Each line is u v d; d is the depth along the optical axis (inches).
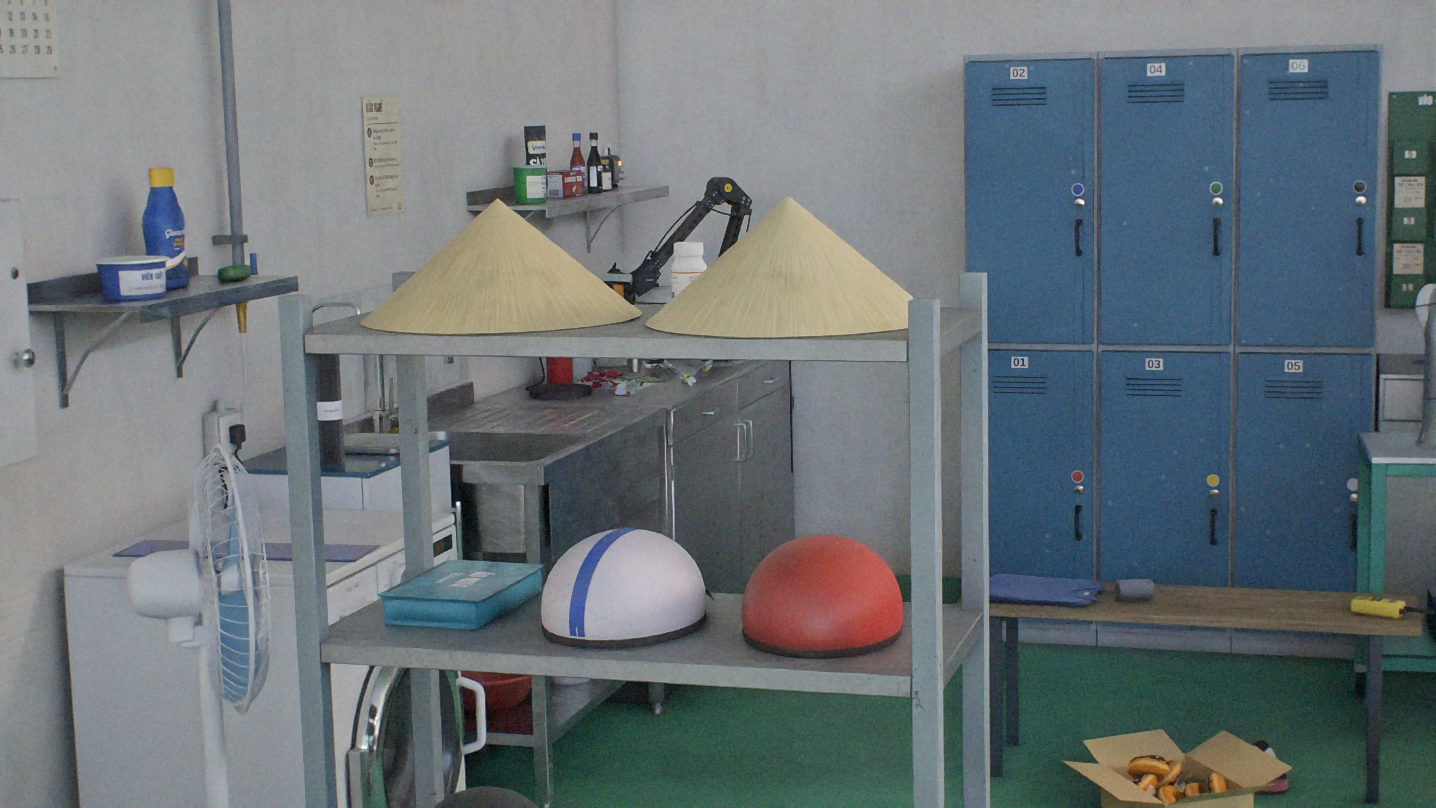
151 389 173.55
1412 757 212.16
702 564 242.71
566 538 201.94
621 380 250.96
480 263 116.28
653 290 269.63
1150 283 247.40
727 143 278.65
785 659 112.37
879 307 110.65
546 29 256.32
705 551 243.75
